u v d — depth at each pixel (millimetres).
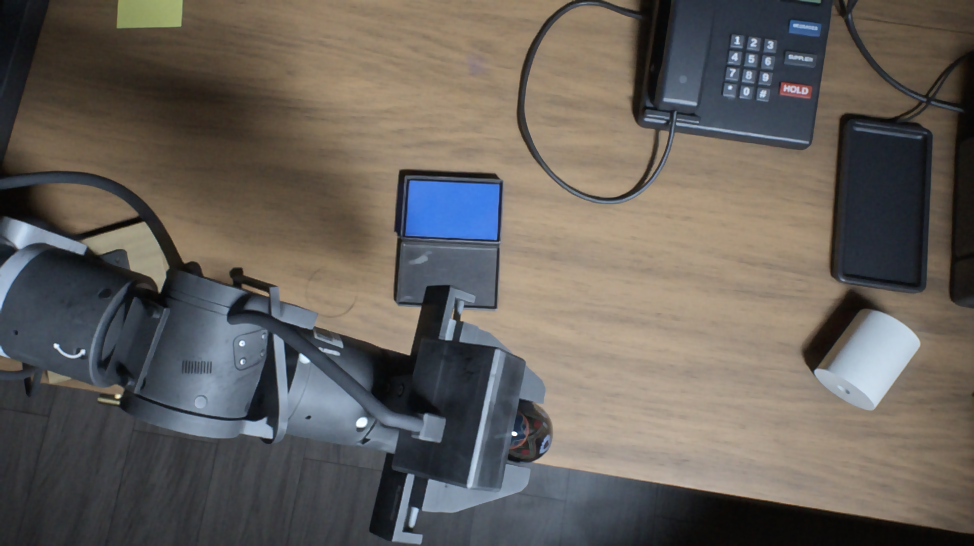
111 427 1529
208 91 853
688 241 813
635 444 773
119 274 355
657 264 808
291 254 815
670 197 822
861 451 768
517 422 468
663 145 834
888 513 757
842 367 730
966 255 783
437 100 847
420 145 837
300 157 836
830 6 808
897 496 760
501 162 832
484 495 455
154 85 855
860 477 764
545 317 799
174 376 334
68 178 401
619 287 804
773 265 806
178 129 844
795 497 761
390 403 388
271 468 1510
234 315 337
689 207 820
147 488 1505
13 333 340
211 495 1501
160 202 828
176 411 334
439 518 1487
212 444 1520
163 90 854
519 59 855
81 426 1530
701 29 771
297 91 851
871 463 766
